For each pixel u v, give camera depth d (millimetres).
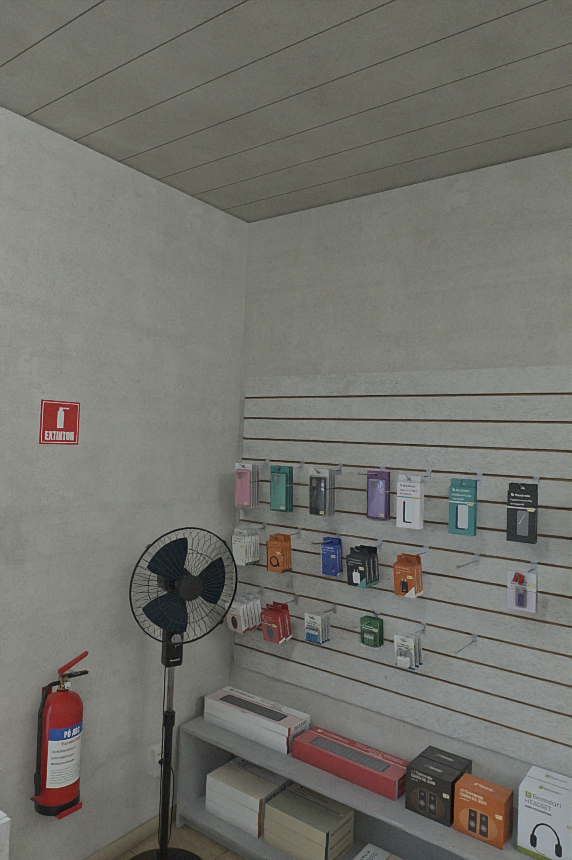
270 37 1657
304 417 2809
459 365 2398
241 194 2729
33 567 2192
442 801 2087
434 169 2406
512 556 2229
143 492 2585
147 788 2631
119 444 2482
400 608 2483
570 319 2163
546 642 2147
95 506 2396
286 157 2355
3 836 1754
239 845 2493
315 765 2419
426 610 2417
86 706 2379
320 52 1712
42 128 2190
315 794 2592
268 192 2695
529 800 1946
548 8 1506
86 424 2357
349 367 2698
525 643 2189
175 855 2477
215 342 2917
